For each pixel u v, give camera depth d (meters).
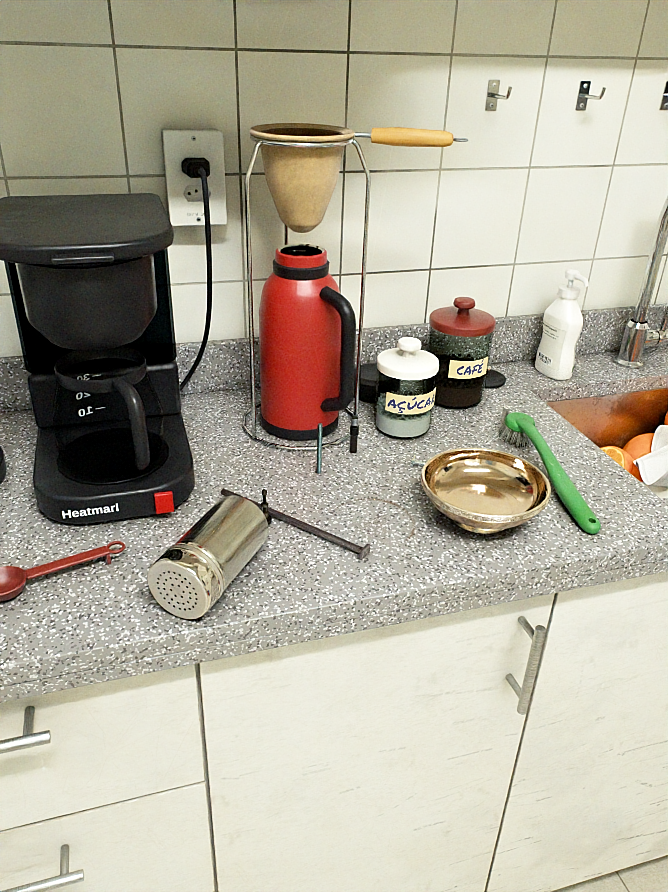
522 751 0.998
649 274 1.198
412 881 1.084
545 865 1.181
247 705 0.795
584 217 1.190
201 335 1.100
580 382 1.208
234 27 0.915
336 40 0.955
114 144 0.940
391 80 0.999
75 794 0.785
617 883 1.371
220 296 1.079
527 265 1.204
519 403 1.133
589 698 0.981
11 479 0.905
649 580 0.892
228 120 0.965
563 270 1.229
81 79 0.895
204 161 0.933
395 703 0.867
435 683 0.871
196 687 0.760
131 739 0.769
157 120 0.941
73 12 0.860
